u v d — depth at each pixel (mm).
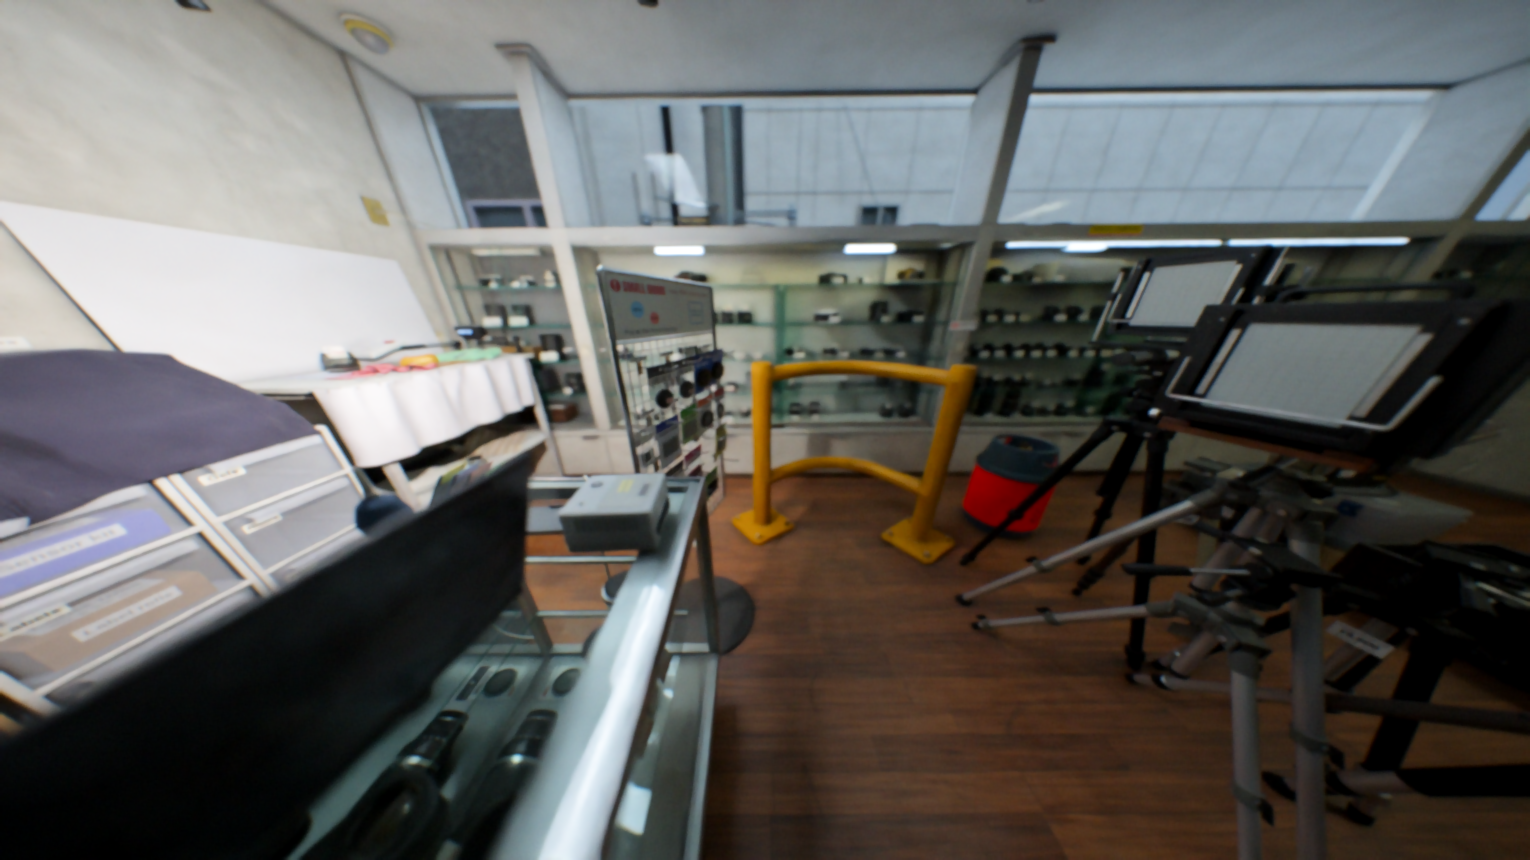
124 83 815
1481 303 359
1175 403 569
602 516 399
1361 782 625
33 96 711
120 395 681
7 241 685
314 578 154
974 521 1572
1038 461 1348
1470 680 916
